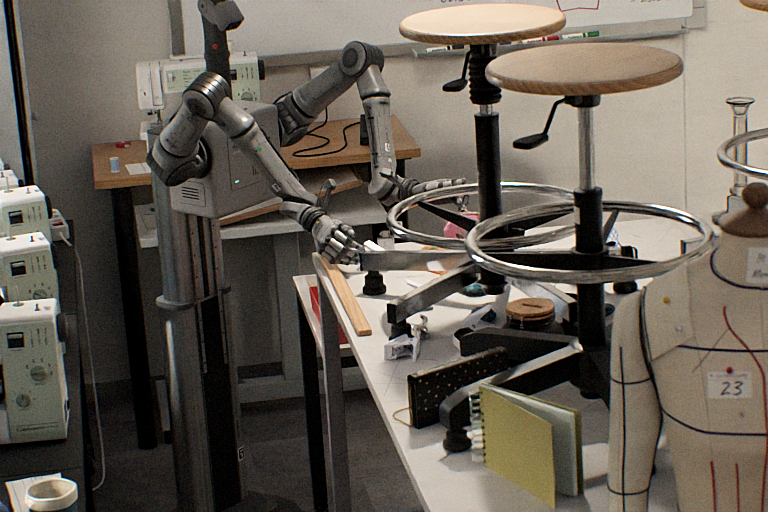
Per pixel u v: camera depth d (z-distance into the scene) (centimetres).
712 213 457.6
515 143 312.9
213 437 501.7
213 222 489.1
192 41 601.0
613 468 280.6
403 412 348.5
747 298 267.1
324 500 529.7
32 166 579.1
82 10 595.5
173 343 490.7
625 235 444.8
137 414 588.6
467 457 327.2
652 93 635.7
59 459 402.4
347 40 609.4
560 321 390.6
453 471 321.9
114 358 630.9
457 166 631.6
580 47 336.9
